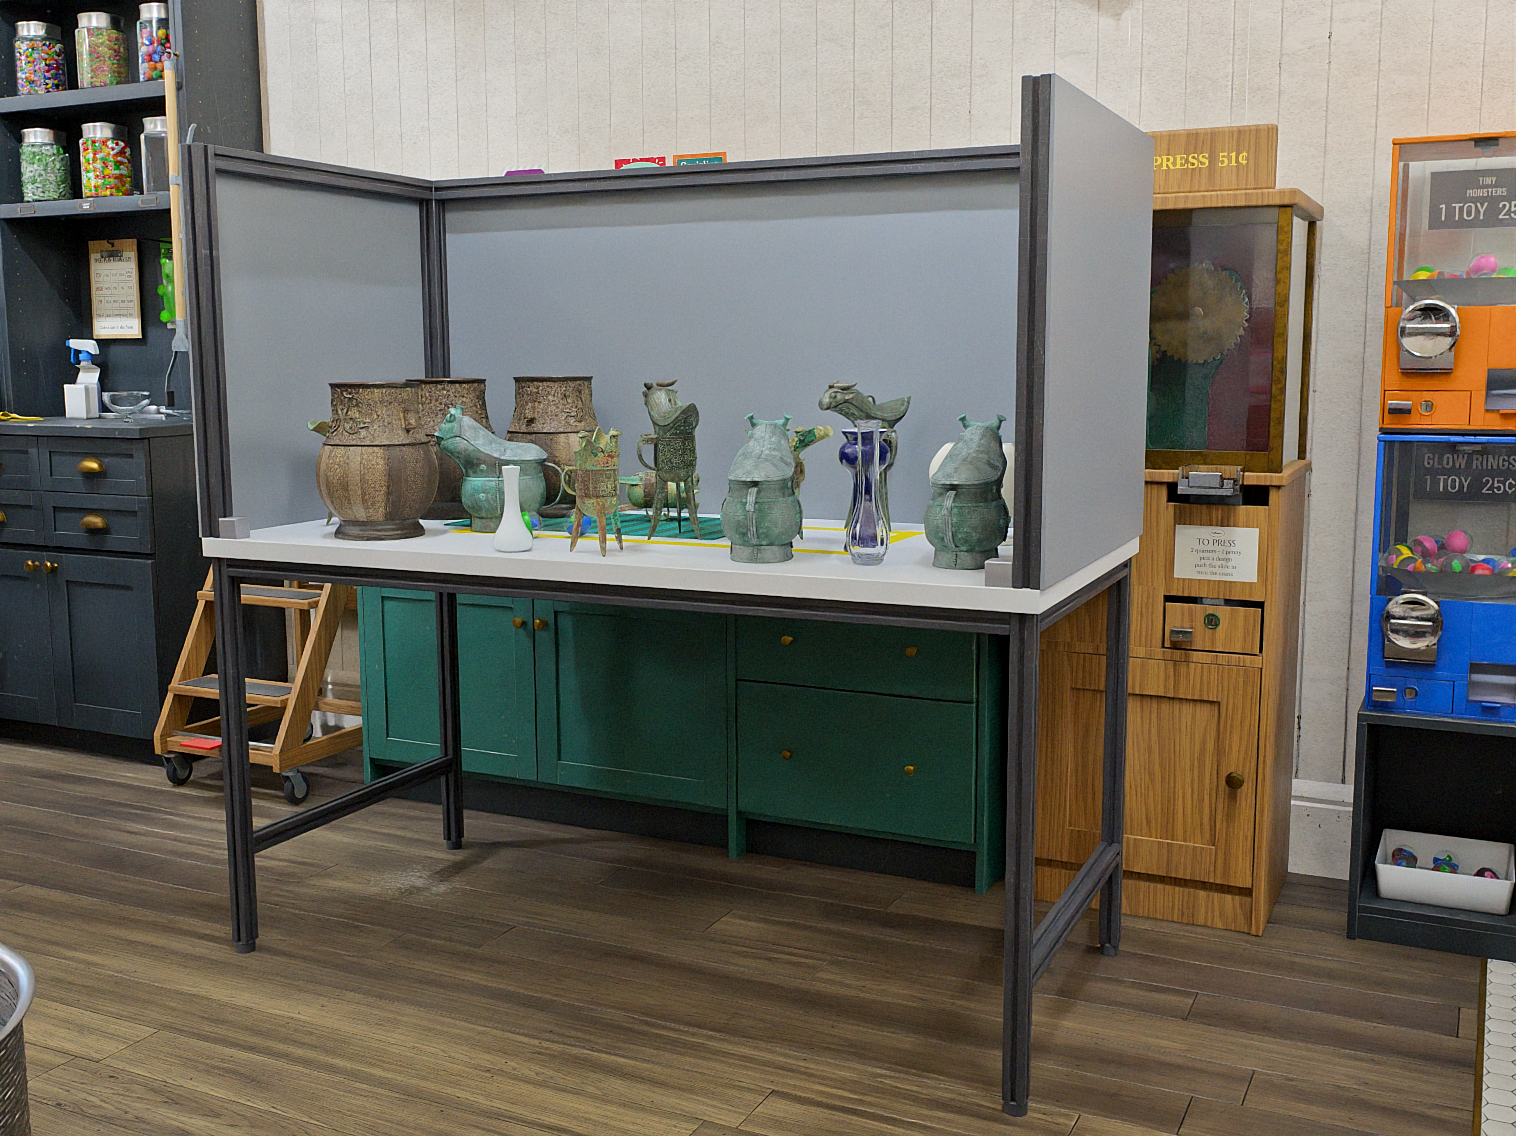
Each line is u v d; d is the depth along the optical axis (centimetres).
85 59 417.0
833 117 349.9
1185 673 288.3
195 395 268.5
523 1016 255.2
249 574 269.8
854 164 282.1
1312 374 311.2
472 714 361.5
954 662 305.7
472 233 322.9
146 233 447.8
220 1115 222.6
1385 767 310.8
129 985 268.5
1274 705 286.3
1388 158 300.0
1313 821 320.4
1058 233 204.9
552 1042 245.6
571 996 263.1
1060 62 325.7
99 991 266.0
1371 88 299.7
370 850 340.5
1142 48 318.0
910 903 306.5
